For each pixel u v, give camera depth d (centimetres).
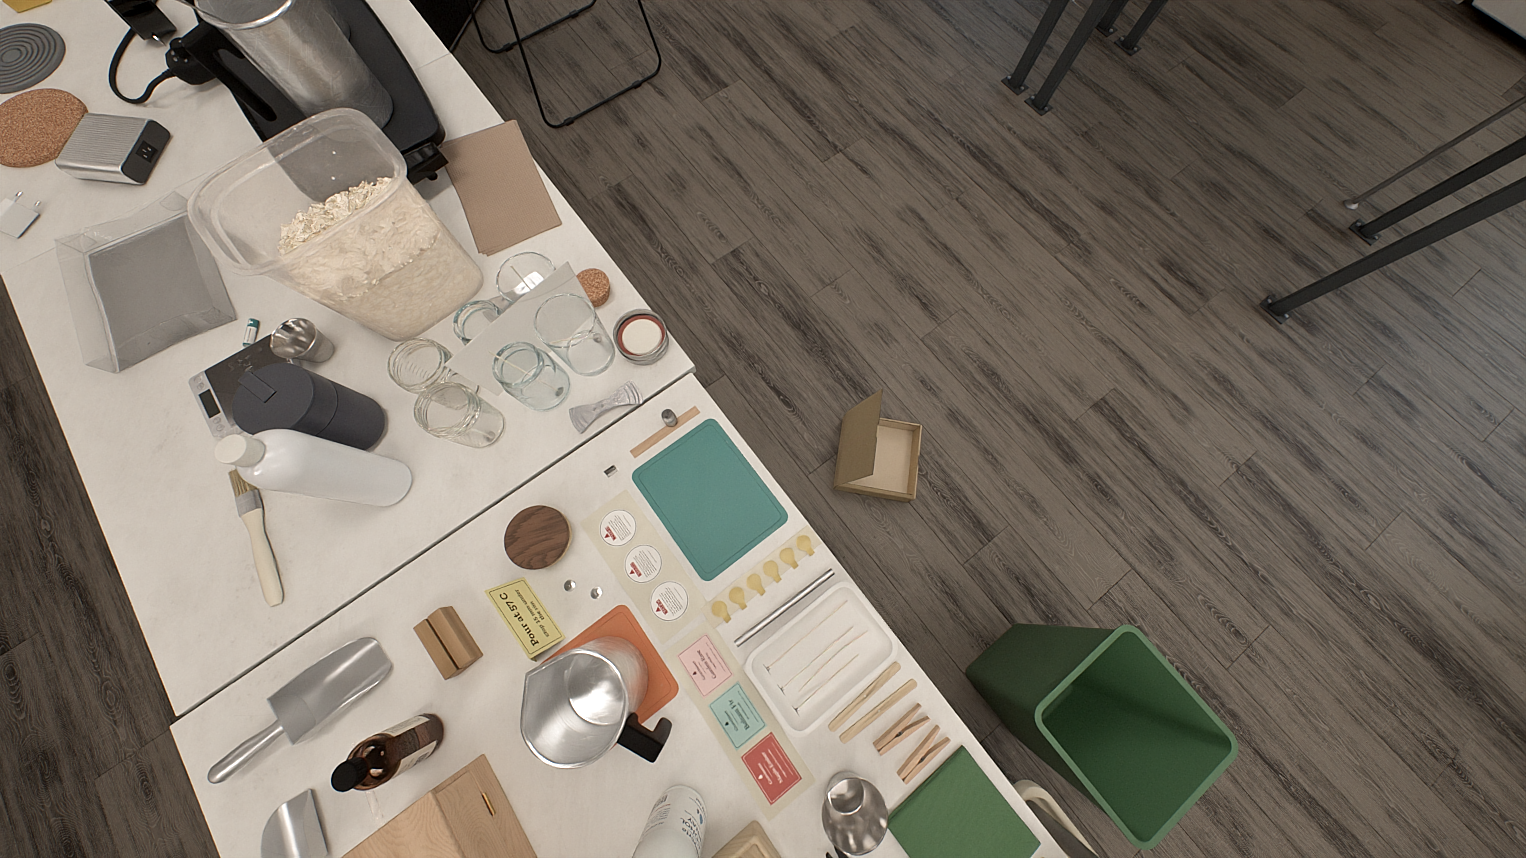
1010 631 125.7
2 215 70.1
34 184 75.2
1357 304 155.5
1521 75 182.5
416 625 56.1
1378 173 169.6
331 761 54.6
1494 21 190.0
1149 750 96.0
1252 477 139.9
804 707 56.4
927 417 143.9
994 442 142.0
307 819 51.3
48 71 80.7
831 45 183.5
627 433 65.2
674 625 58.7
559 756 46.2
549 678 51.5
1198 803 117.9
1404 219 164.5
